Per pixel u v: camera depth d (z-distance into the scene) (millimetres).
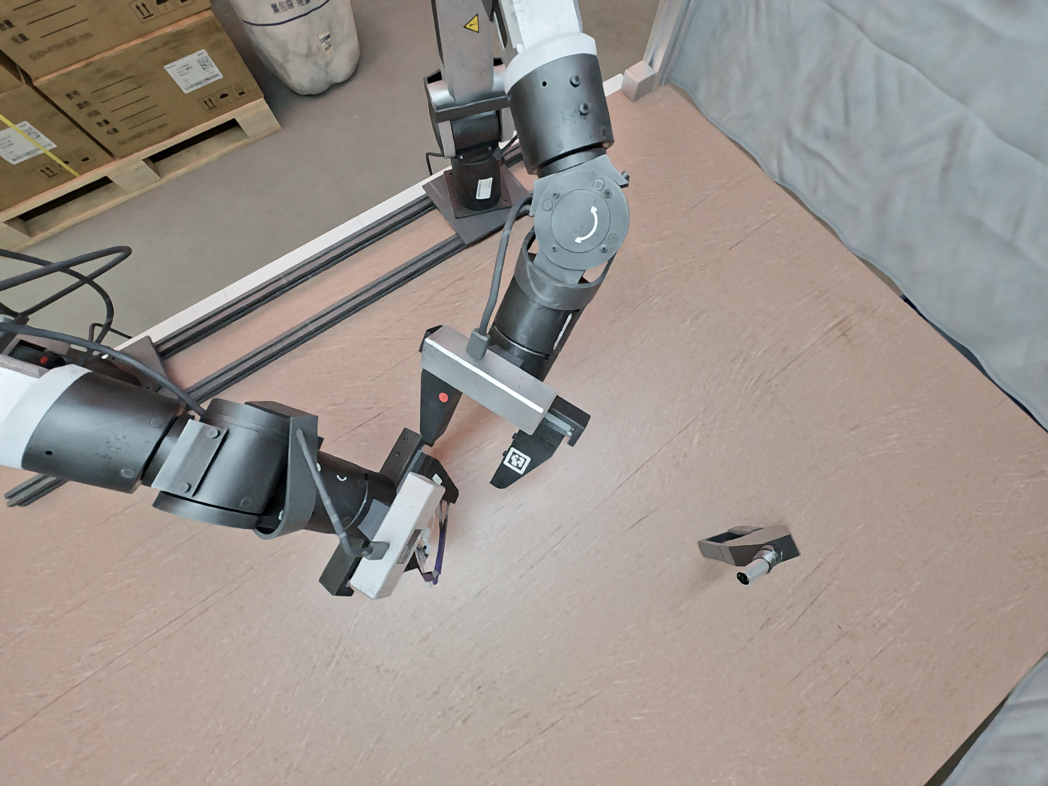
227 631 479
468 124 487
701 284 612
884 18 459
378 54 1950
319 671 467
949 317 571
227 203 1701
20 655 472
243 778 438
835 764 441
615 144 690
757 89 614
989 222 488
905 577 495
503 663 469
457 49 402
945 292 560
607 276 616
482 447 541
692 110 711
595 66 236
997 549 504
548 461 536
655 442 543
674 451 539
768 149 652
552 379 569
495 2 240
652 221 644
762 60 585
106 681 465
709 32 635
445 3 361
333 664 469
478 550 504
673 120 705
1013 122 422
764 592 490
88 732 451
